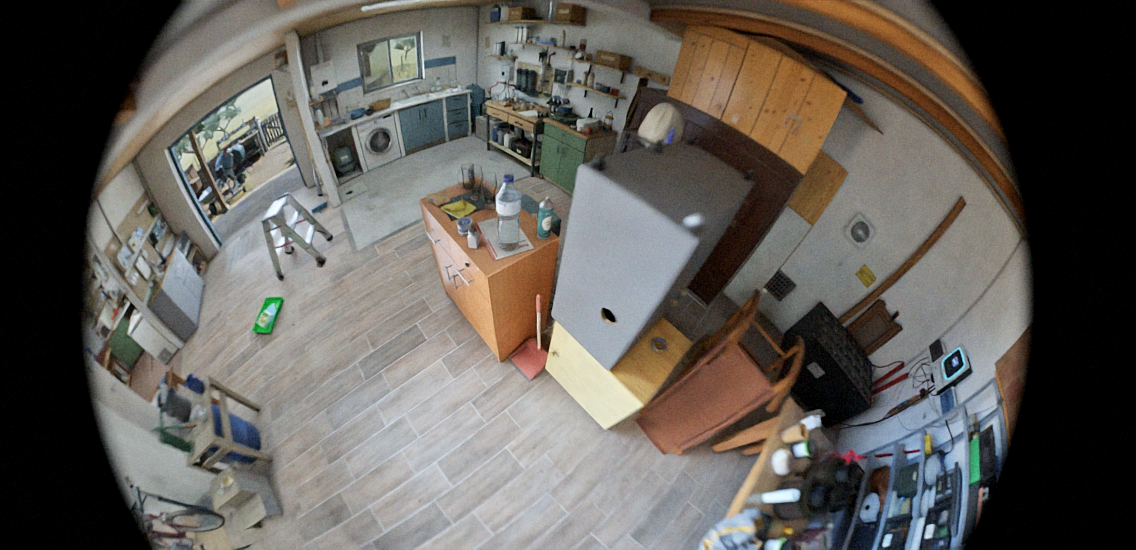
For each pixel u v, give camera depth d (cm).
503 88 365.2
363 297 206.3
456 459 146.5
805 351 167.7
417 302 211.5
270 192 300.1
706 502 139.5
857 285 148.6
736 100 130.0
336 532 94.4
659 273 70.9
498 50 304.8
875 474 72.0
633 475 152.1
